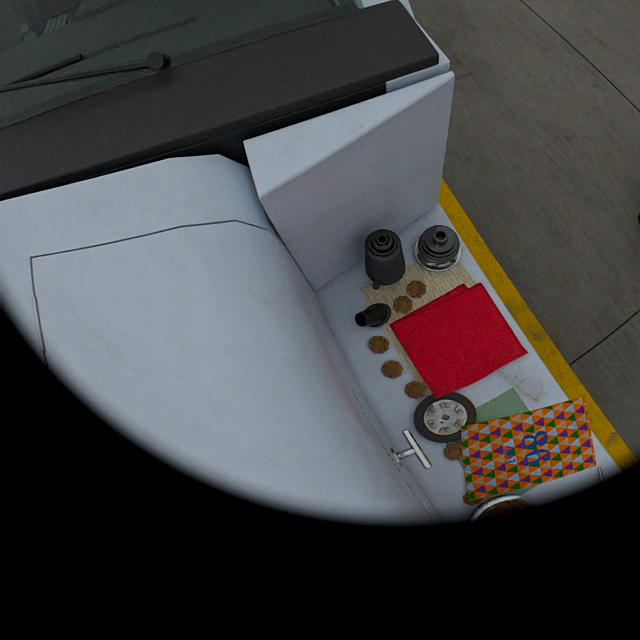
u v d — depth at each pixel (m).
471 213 1.946
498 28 3.025
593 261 1.698
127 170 0.483
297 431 0.297
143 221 0.437
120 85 0.569
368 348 0.669
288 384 0.341
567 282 1.632
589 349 1.371
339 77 0.602
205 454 0.243
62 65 0.522
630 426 1.017
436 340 0.673
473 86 2.593
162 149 0.510
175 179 0.490
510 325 0.697
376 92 0.631
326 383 0.377
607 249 1.736
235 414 0.291
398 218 0.813
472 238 1.842
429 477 0.449
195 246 0.432
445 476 0.449
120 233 0.418
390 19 0.691
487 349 0.652
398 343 0.676
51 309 0.311
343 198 0.622
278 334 0.388
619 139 2.246
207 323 0.364
